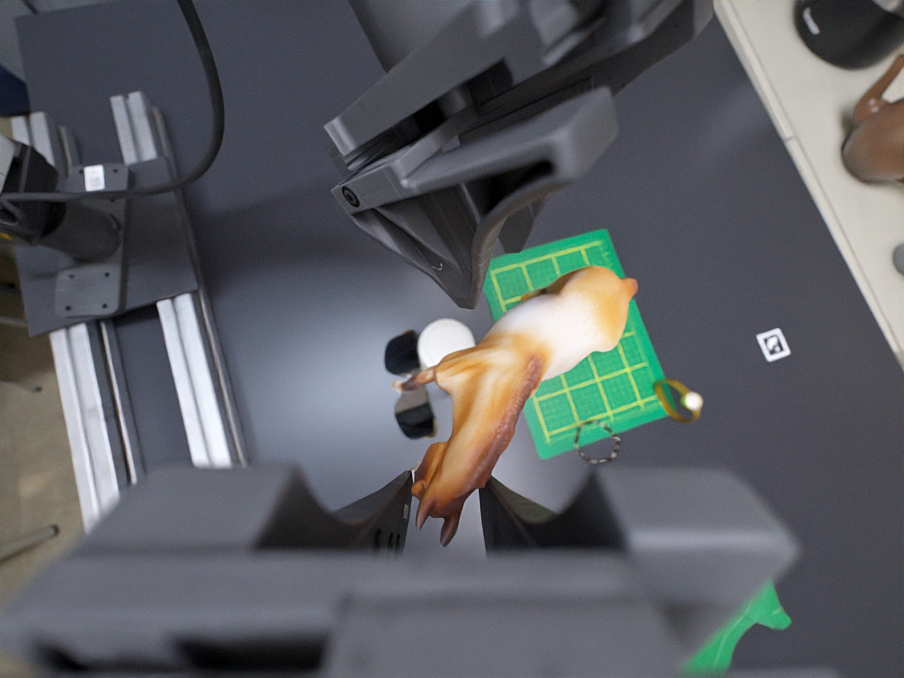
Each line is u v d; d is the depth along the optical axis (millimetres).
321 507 50
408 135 122
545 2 57
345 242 478
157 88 494
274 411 434
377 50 92
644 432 466
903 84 677
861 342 514
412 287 474
